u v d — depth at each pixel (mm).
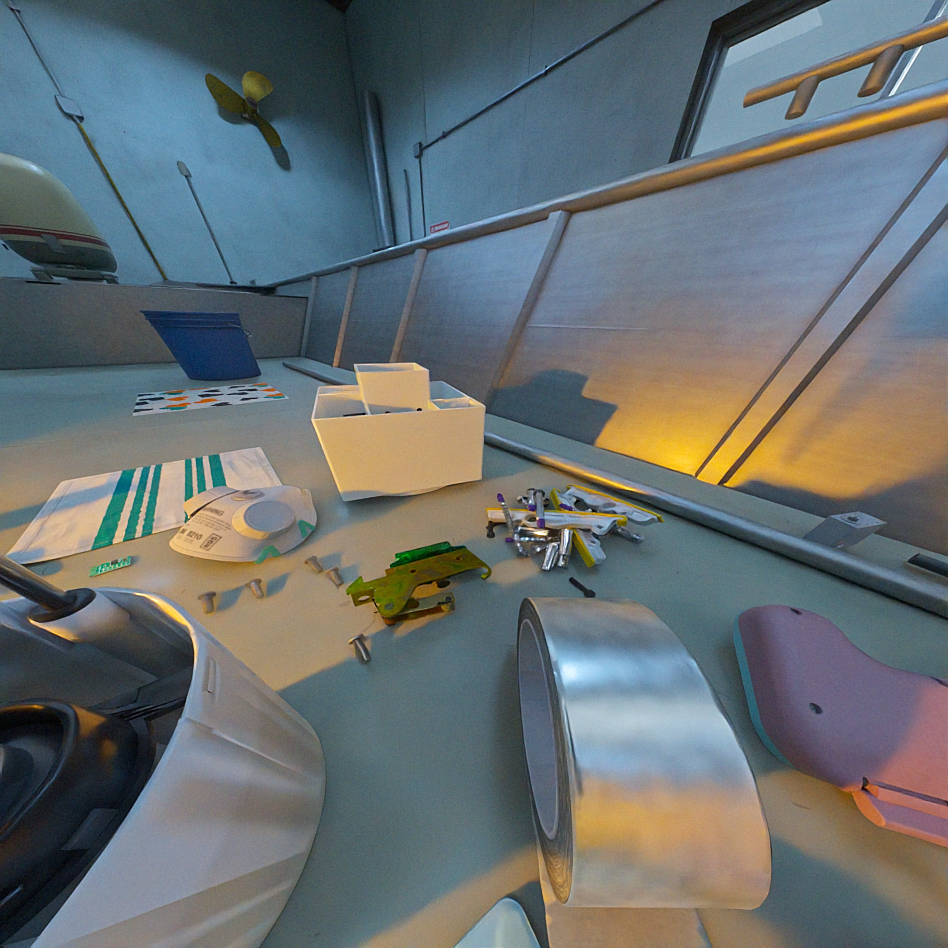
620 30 1613
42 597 76
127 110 2396
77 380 915
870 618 216
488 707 161
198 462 418
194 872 60
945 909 108
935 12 1096
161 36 2321
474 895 108
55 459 422
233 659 90
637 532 300
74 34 2129
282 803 92
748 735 153
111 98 2331
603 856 74
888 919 106
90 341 1131
